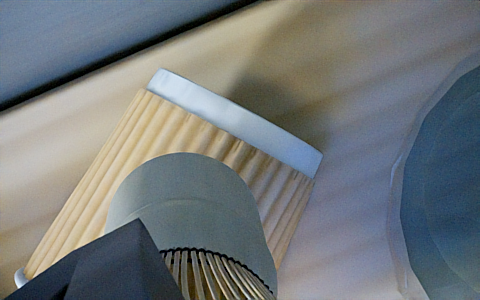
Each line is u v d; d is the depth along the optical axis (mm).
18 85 314
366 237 298
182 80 262
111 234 128
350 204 299
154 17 295
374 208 298
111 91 311
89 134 312
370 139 298
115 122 311
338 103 299
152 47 312
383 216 298
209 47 305
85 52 305
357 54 298
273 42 302
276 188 260
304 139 301
